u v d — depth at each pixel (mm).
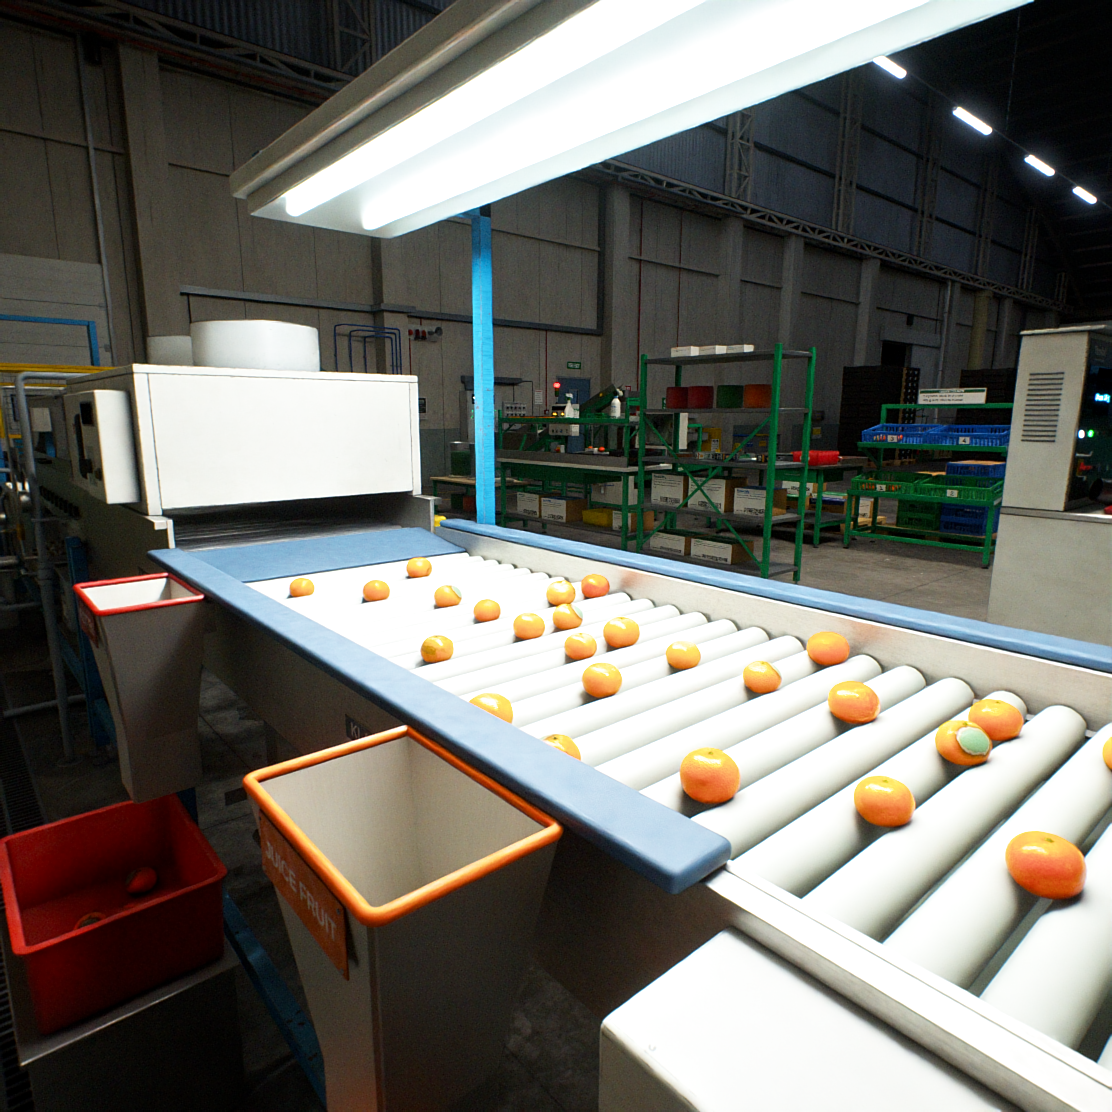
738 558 5741
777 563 5742
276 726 1279
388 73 1042
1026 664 1007
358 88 1111
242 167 1507
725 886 513
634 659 1189
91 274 9613
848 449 18993
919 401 7098
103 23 9003
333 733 1081
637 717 935
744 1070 392
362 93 1103
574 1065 1491
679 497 5997
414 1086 585
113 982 1240
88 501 2538
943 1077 388
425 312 12821
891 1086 383
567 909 688
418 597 1553
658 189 15538
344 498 2617
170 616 1282
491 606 1370
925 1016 404
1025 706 1008
